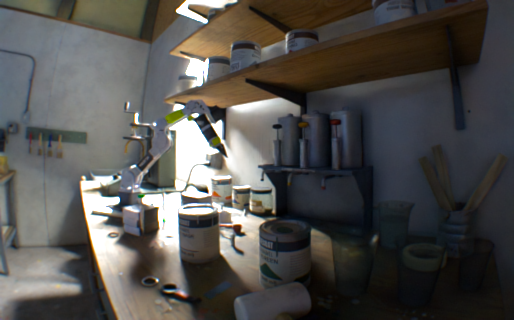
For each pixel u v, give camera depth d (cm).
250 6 76.8
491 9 50.1
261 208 86.8
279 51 107.6
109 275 33.8
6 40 137.4
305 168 69.7
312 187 84.2
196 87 87.3
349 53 51.6
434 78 61.6
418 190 60.6
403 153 65.5
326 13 81.3
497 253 41.0
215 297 33.8
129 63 245.8
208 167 129.6
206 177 137.5
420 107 63.8
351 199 73.1
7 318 50.1
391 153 68.1
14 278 83.0
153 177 132.2
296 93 90.7
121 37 239.2
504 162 40.1
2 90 135.1
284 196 90.3
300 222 45.8
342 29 85.8
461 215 41.7
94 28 213.8
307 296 29.3
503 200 43.6
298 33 68.5
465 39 39.7
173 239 58.4
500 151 46.4
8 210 124.4
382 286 35.7
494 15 49.5
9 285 74.0
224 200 106.3
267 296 28.0
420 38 41.7
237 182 116.5
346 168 66.1
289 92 87.5
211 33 96.3
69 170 182.2
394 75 67.2
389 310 28.1
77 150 191.9
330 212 77.6
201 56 122.3
